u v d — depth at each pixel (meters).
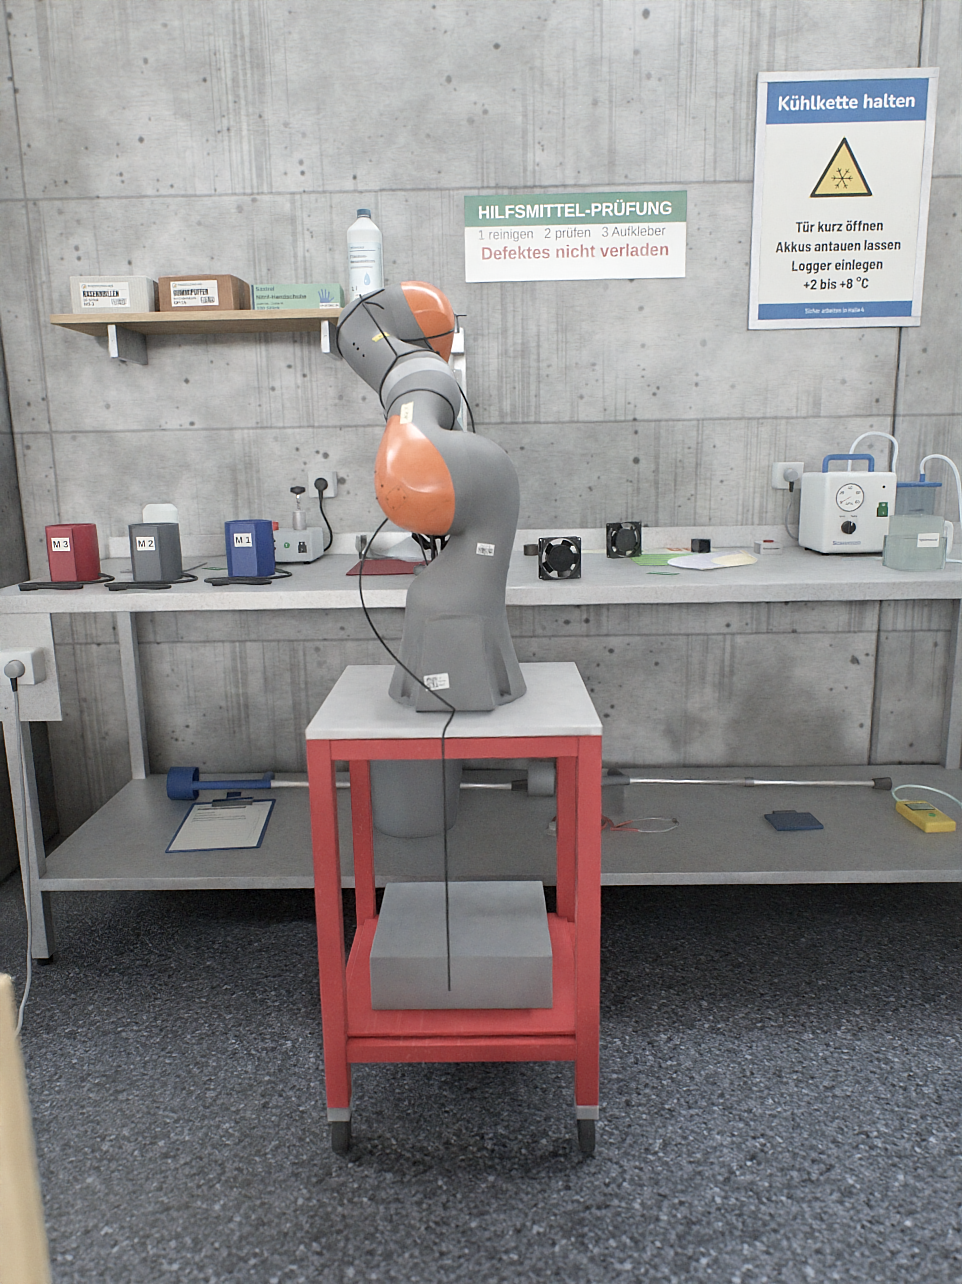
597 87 2.443
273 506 2.681
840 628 2.725
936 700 2.765
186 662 2.780
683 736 2.801
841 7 2.395
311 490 2.616
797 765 2.813
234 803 2.534
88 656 2.781
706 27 2.410
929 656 2.738
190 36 2.435
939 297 2.535
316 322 2.407
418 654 1.525
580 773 1.417
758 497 2.652
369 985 1.667
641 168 2.481
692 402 2.602
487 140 2.474
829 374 2.580
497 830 2.340
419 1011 1.586
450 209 2.510
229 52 2.441
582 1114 1.535
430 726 1.412
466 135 2.472
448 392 1.595
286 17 2.422
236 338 2.588
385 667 1.812
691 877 2.089
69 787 2.867
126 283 2.373
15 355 2.607
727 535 2.641
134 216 2.527
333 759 1.419
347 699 1.579
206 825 2.397
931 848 2.187
